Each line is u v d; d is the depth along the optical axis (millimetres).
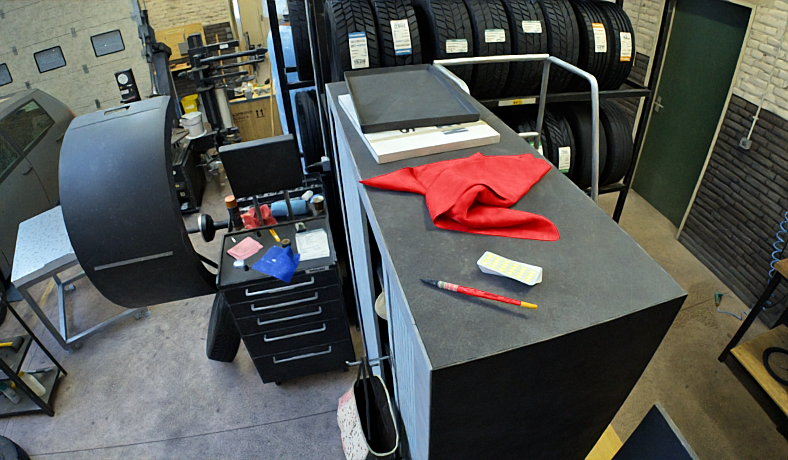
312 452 2193
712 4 2691
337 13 1711
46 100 4164
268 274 1915
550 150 2383
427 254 670
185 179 3922
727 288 3015
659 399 2319
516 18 1859
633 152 2605
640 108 3648
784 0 2008
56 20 4887
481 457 728
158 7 5362
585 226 714
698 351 2567
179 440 2220
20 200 3395
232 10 5891
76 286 3304
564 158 2393
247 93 4323
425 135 974
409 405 866
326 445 2227
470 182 731
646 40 3337
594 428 814
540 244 679
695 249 3328
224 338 2376
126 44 5473
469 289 586
